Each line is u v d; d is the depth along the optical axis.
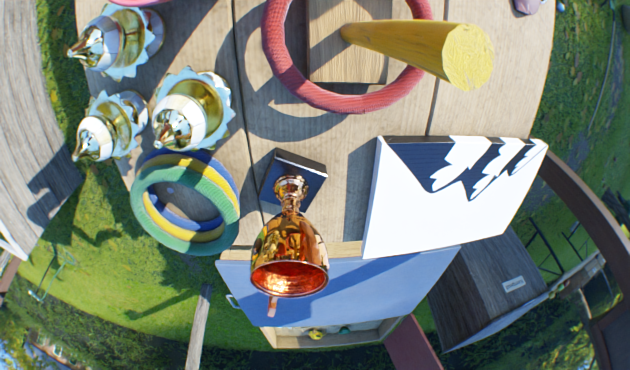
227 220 0.235
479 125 0.234
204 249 0.271
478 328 1.042
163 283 1.930
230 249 0.699
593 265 1.066
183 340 3.422
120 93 0.183
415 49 0.055
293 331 1.379
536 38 0.153
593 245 3.265
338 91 0.212
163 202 0.286
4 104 0.358
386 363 3.302
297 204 0.225
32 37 0.412
